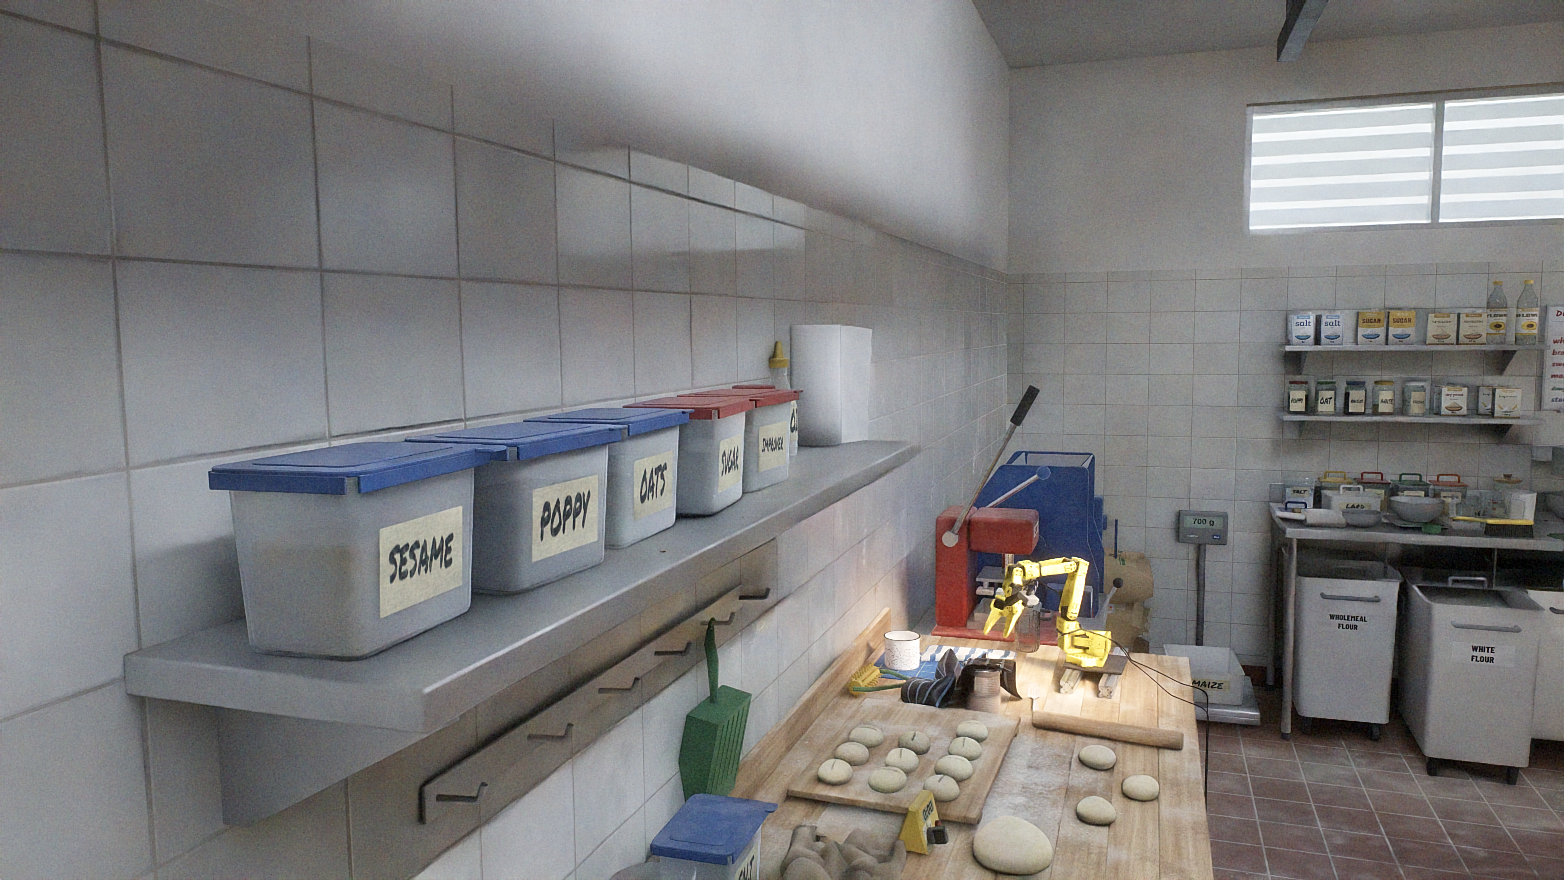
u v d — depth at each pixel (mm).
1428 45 4694
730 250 1853
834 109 2431
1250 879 3377
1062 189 5245
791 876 1566
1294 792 3999
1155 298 5154
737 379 1898
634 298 1514
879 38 2808
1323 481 4819
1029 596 2474
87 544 741
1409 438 4860
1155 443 5216
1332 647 4439
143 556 783
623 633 1504
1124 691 2479
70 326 726
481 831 1191
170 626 806
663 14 1583
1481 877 3375
